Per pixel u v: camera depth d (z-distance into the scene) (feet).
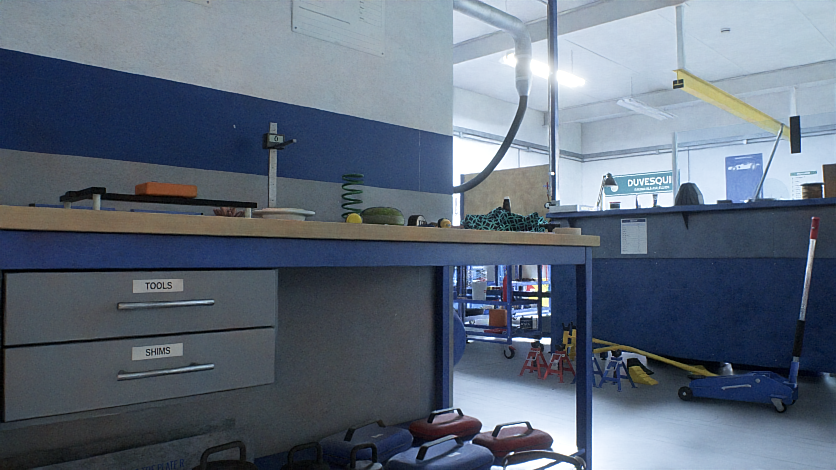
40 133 5.208
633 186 38.940
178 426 5.982
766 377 11.281
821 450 8.786
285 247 4.263
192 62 6.181
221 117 6.390
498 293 19.762
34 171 5.170
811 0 21.270
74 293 3.322
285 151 6.919
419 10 8.453
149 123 5.868
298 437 6.932
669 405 11.727
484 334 17.900
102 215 3.367
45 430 5.167
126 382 3.499
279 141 6.452
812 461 8.313
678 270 15.342
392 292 7.975
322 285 7.220
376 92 7.875
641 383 13.796
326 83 7.334
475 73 30.541
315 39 7.238
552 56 18.154
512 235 5.920
